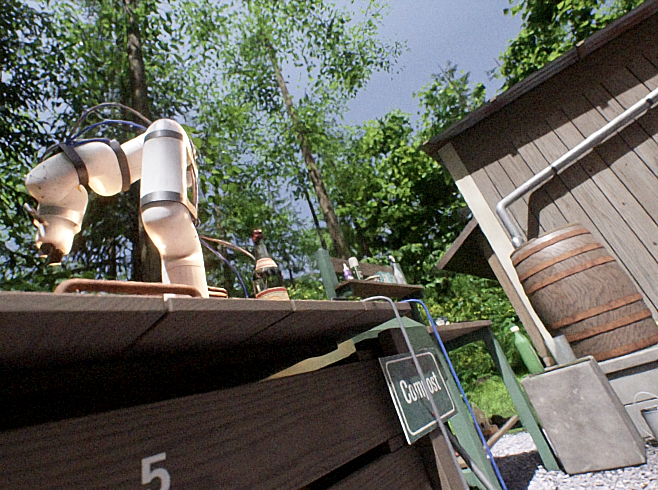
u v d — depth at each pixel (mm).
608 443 1540
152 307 300
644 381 1781
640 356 1791
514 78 17259
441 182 18249
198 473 316
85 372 365
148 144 640
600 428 1566
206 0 11038
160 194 584
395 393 534
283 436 398
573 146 2754
